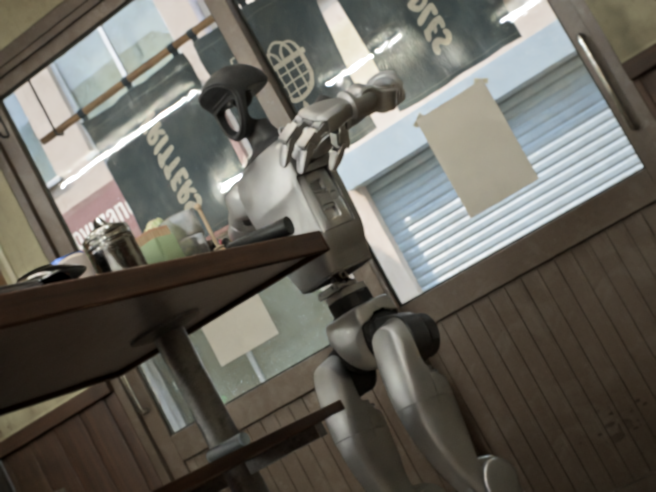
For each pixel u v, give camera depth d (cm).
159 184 398.2
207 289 226.4
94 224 201.8
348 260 258.5
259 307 369.9
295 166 256.7
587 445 338.7
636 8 316.0
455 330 350.5
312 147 239.9
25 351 193.8
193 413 239.4
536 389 342.6
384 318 253.5
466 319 349.0
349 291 259.7
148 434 385.9
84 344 215.4
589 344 336.0
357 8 366.8
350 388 264.1
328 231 255.8
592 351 335.9
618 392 334.1
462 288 347.4
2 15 391.8
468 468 243.7
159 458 384.4
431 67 359.2
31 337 185.5
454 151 346.7
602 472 337.8
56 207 394.2
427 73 360.5
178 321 238.5
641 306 329.7
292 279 265.6
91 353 228.8
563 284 337.0
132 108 398.7
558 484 342.9
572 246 334.5
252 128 265.4
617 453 335.4
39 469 402.0
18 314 166.3
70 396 394.8
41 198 394.6
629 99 319.0
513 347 344.1
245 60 362.3
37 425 398.5
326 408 235.0
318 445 365.6
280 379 367.2
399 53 363.0
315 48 371.5
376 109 248.8
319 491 366.8
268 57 365.8
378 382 356.3
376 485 261.9
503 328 344.7
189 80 390.7
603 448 337.1
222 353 376.3
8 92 397.1
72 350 215.0
